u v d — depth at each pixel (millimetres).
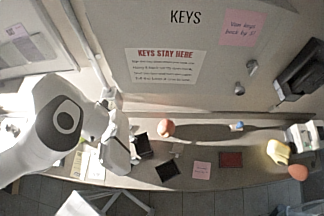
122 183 570
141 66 290
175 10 180
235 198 1261
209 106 609
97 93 540
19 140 207
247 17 174
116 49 249
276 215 1094
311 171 536
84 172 585
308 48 252
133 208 1255
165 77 321
